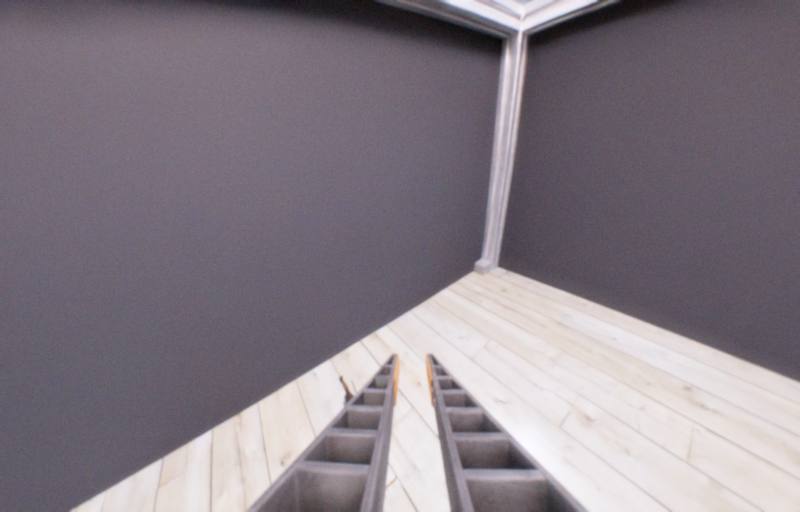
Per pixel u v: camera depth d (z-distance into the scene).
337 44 0.264
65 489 0.244
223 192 0.251
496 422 0.070
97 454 0.256
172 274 0.248
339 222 0.355
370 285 0.445
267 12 0.216
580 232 0.474
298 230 0.320
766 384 0.294
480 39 0.390
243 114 0.236
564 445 0.278
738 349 0.333
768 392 0.285
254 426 0.345
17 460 0.207
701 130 0.291
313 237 0.338
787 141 0.235
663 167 0.338
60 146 0.167
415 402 0.355
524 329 0.461
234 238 0.275
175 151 0.214
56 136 0.164
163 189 0.219
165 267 0.242
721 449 0.243
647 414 0.293
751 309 0.308
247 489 0.273
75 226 0.188
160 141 0.205
